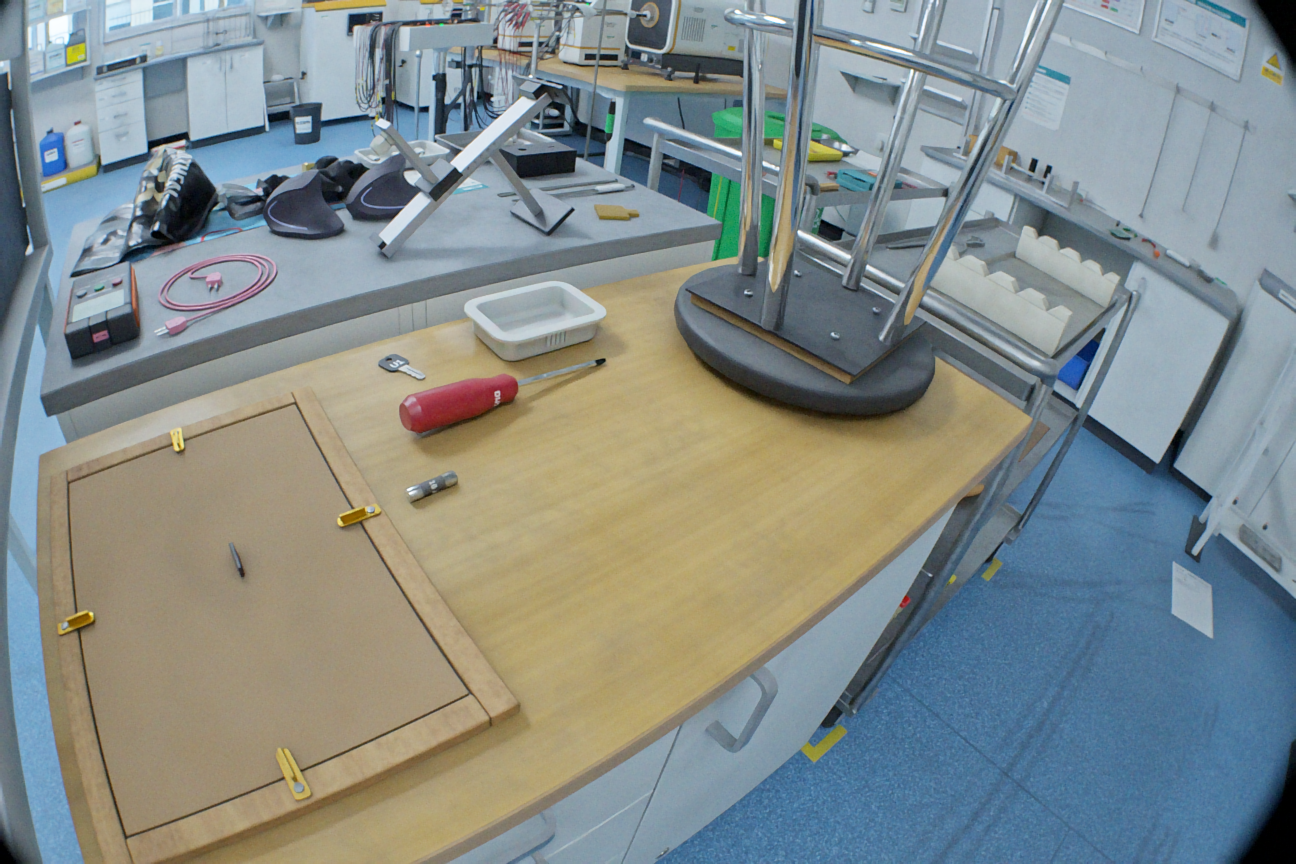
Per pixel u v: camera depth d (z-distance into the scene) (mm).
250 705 288
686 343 667
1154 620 1500
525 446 508
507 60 3198
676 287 773
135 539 356
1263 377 1680
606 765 320
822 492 506
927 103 2910
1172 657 1380
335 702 303
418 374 565
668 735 480
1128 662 1374
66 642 278
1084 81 2210
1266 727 1122
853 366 565
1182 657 1377
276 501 410
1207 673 1320
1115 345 1240
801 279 709
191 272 621
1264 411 1589
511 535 433
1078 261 1105
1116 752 1145
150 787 232
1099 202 2381
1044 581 1619
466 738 308
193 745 259
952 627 1470
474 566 407
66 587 308
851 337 611
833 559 448
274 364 588
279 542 382
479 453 495
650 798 589
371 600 361
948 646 1421
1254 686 1255
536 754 310
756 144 626
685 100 4185
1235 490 1564
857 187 1294
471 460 487
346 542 393
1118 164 2236
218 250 678
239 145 4381
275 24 4555
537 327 650
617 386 590
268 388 525
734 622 396
